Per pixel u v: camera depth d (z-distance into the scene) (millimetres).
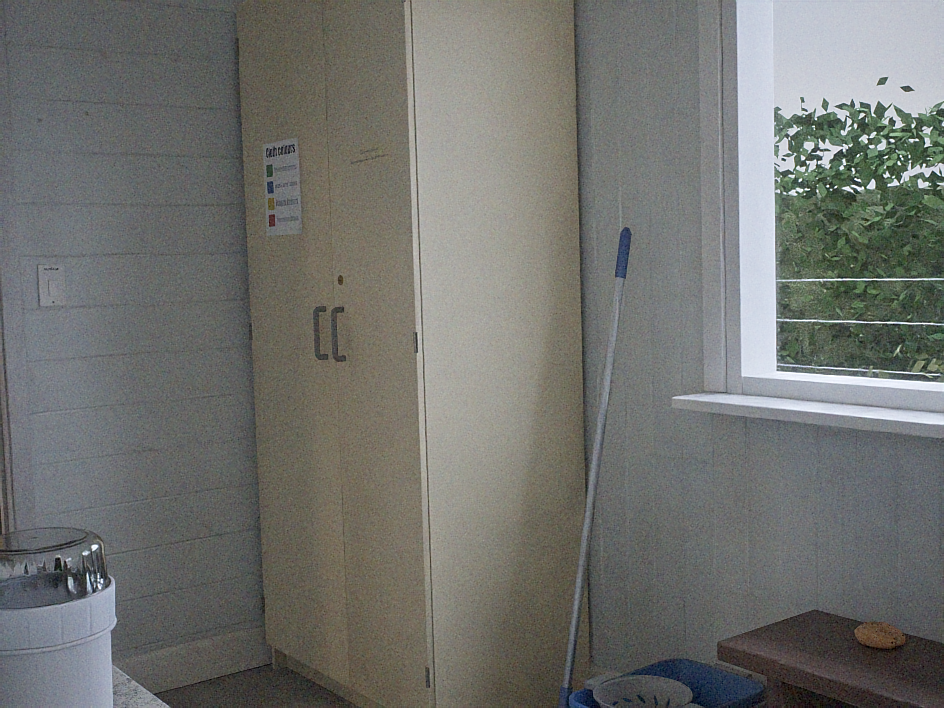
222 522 3484
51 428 3165
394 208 2778
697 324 2761
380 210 2829
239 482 3512
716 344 2699
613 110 2934
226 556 3498
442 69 2754
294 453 3280
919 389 2303
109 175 3231
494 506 2910
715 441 2742
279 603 3425
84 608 795
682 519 2847
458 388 2825
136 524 3322
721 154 2654
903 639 2254
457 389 2823
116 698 944
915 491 2329
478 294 2849
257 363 3426
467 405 2844
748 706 2553
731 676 2668
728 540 2733
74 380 3197
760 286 2685
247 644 3534
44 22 3106
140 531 3330
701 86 2679
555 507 3034
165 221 3334
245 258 3491
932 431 2135
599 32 2954
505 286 2900
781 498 2601
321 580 3207
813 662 2182
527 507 2976
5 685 782
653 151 2835
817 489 2522
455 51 2775
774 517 2618
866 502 2422
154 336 3330
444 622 2831
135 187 3277
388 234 2808
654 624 2952
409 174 2717
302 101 3097
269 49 3224
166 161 3329
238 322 3487
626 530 3008
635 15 2850
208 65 3393
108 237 3236
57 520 3185
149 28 3281
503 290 2896
